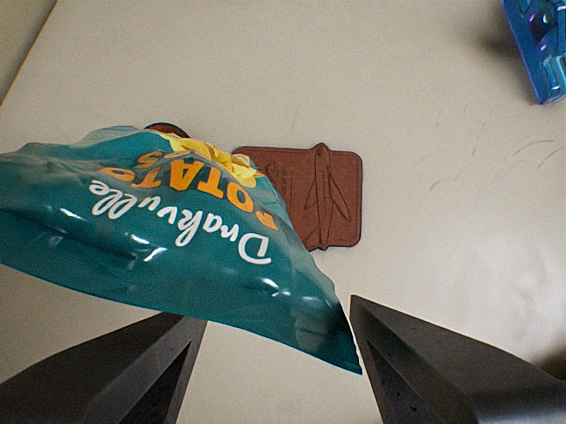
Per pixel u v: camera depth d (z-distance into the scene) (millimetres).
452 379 75
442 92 340
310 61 346
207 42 350
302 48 349
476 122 335
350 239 311
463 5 357
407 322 108
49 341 301
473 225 317
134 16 356
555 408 66
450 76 343
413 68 344
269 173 322
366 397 292
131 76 344
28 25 369
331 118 336
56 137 333
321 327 124
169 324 109
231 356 299
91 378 76
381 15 355
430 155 329
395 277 310
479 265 311
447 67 345
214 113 337
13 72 372
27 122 336
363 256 313
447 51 348
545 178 325
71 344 300
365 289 308
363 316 126
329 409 291
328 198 317
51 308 306
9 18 346
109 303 306
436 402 79
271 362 298
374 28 352
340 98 339
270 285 118
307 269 136
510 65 345
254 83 342
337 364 114
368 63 346
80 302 306
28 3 360
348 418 290
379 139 332
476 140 331
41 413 65
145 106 338
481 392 69
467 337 95
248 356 298
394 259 312
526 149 330
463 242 315
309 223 314
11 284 309
